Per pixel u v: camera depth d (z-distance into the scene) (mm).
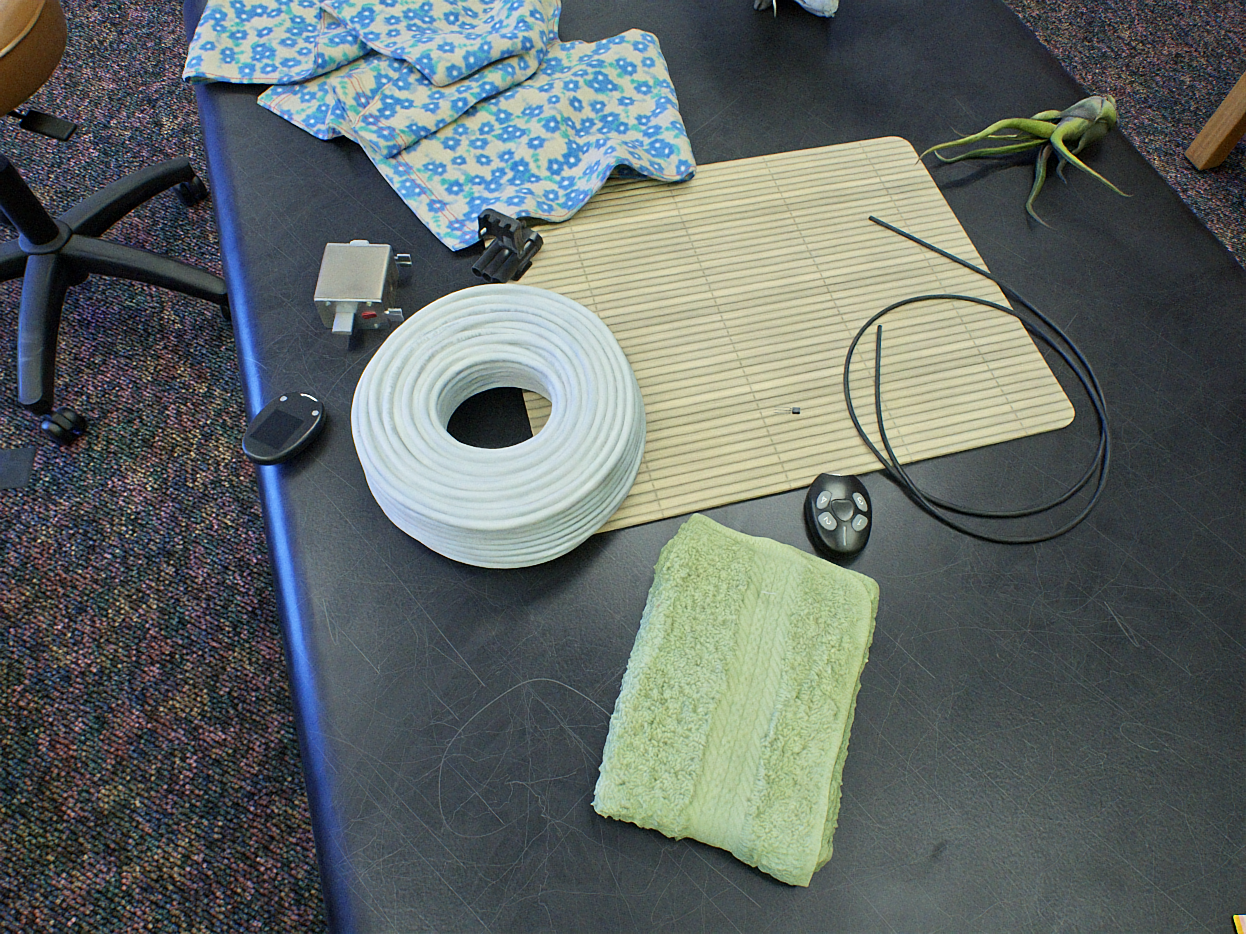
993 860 440
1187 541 537
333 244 586
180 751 1165
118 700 1194
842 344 597
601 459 478
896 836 443
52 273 1378
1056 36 2074
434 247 626
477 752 454
